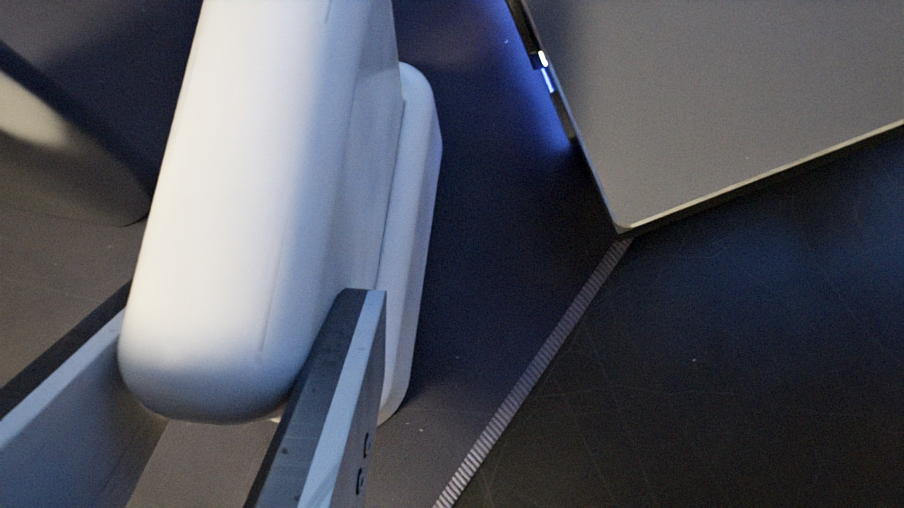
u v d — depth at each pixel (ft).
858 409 0.610
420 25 0.681
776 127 0.499
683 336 0.621
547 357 0.602
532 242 0.629
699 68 0.521
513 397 0.592
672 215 0.533
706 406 0.607
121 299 0.304
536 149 0.652
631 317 0.624
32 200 0.549
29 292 0.603
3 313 0.598
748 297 0.632
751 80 0.508
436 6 0.687
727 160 0.506
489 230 0.630
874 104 0.481
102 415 0.266
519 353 0.603
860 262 0.644
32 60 0.658
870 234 0.651
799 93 0.497
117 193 0.558
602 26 0.548
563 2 0.560
